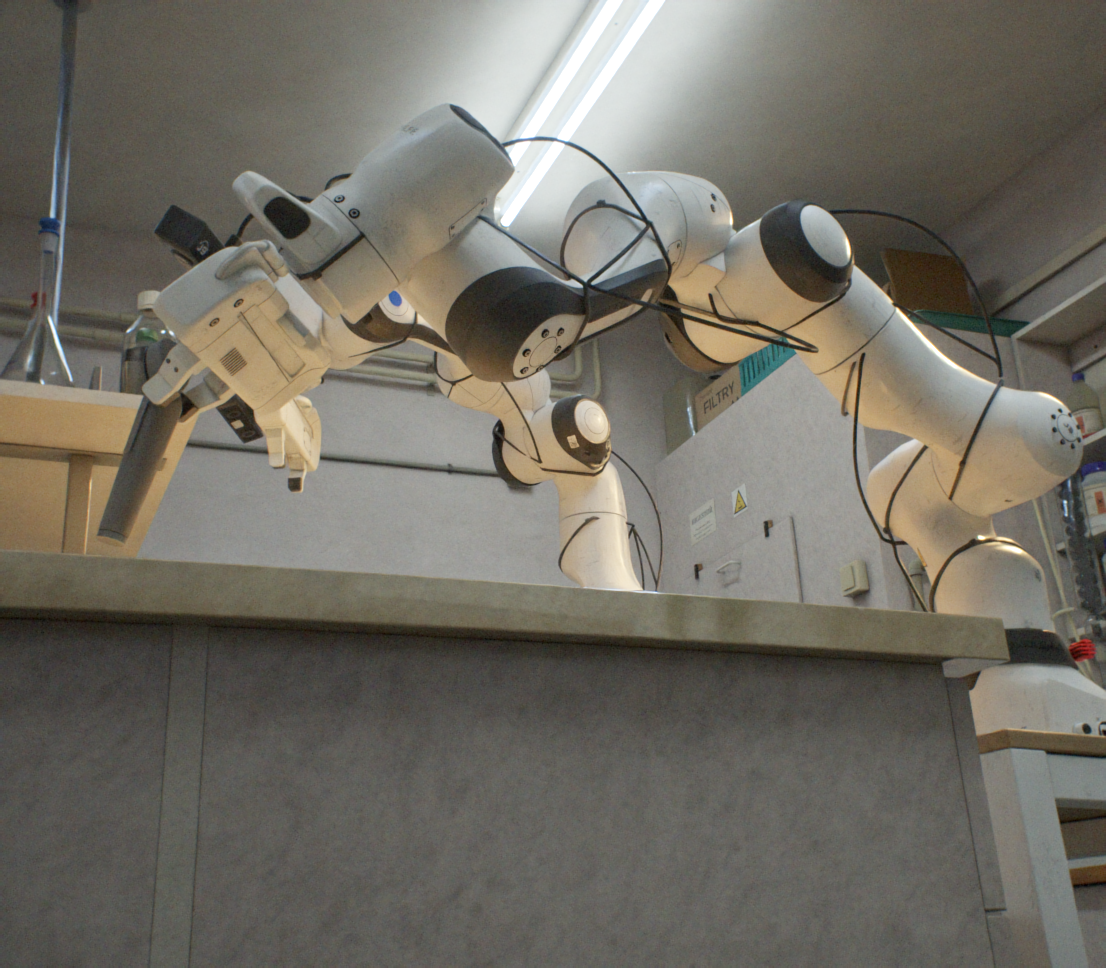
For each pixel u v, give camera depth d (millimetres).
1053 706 1370
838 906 846
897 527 1550
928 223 4551
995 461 1438
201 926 702
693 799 832
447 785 775
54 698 711
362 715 770
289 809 737
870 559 3646
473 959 748
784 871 840
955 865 889
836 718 892
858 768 886
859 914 850
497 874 769
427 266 1098
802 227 1328
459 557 4506
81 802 700
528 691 814
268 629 766
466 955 748
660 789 826
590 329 1169
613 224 1242
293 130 3894
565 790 802
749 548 4192
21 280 4259
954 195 4403
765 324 1378
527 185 4090
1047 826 1111
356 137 3936
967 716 935
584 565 2150
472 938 752
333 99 3773
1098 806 1180
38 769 698
